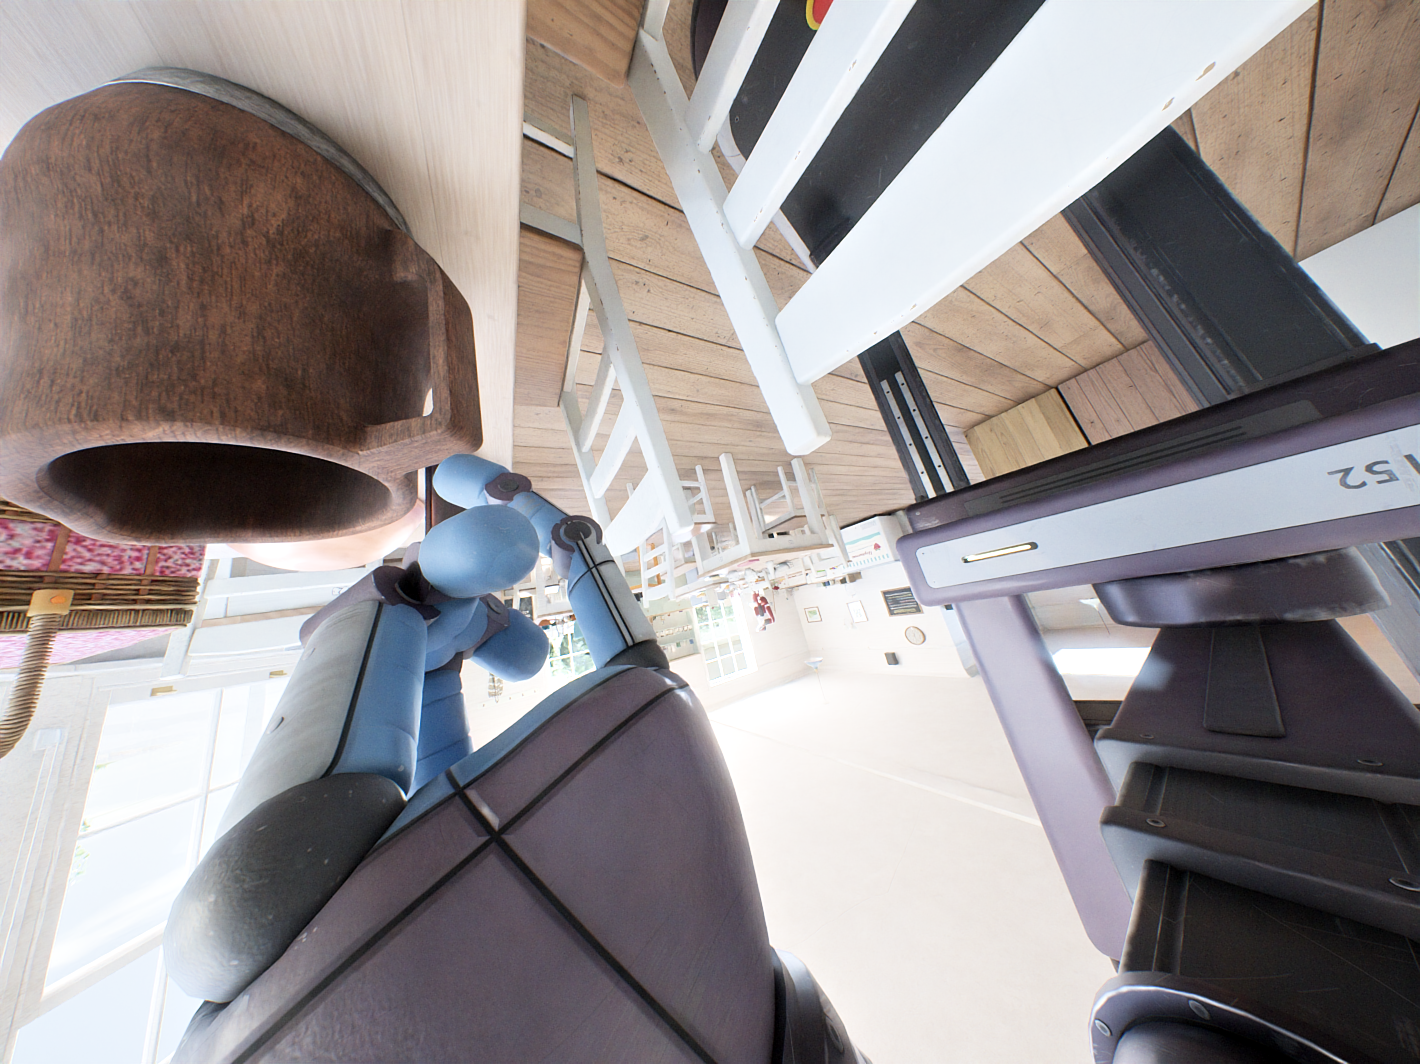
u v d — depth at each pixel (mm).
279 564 439
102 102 114
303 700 51
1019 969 1481
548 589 3414
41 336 100
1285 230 1388
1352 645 232
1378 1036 80
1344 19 782
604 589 103
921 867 2086
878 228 203
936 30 501
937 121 605
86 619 351
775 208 268
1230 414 386
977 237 169
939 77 551
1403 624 360
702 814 53
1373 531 221
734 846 57
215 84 138
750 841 2637
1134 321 1795
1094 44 133
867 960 1643
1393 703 166
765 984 51
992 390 2226
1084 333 1805
